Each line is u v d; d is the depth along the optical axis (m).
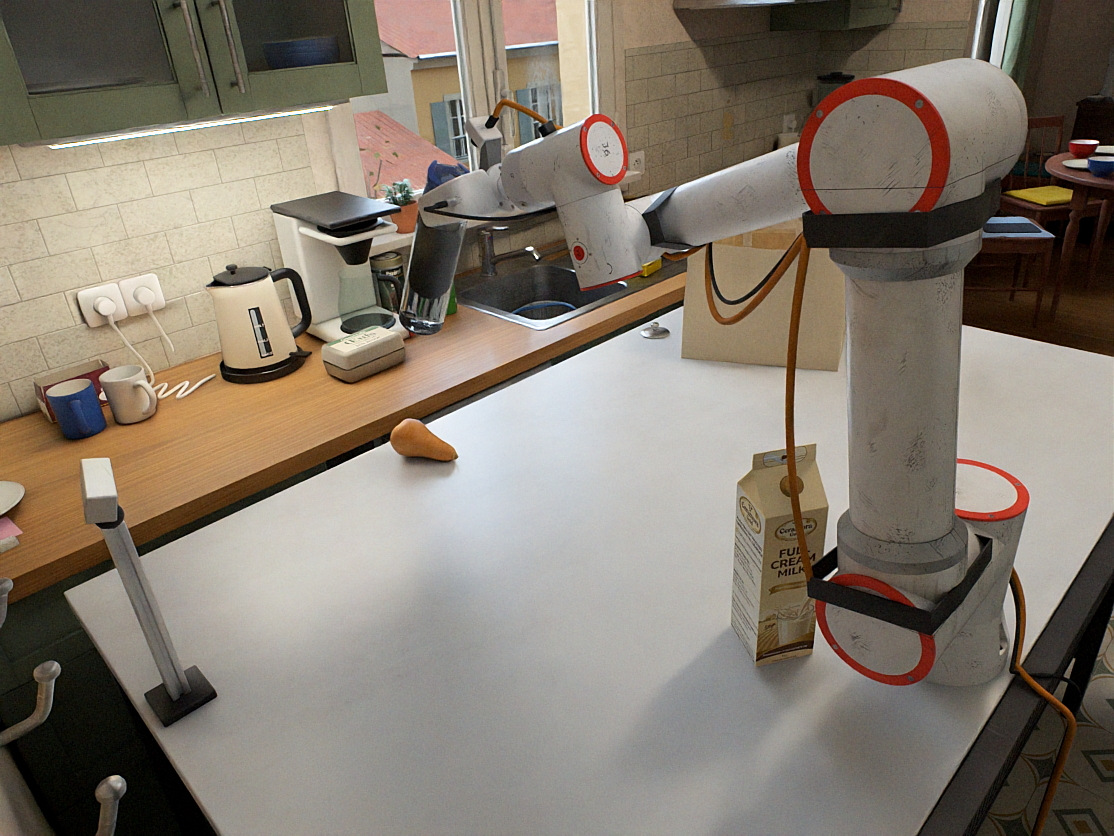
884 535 0.699
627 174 2.584
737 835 0.719
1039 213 4.223
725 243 1.745
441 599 1.032
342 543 1.154
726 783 0.767
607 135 0.888
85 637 1.259
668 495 1.216
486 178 0.968
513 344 1.804
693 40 2.772
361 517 1.211
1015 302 4.260
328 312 1.891
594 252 0.902
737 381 1.558
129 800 1.407
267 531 1.192
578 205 0.891
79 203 1.582
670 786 0.768
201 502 1.302
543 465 1.317
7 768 1.067
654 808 0.748
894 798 0.743
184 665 0.952
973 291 4.446
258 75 1.415
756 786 0.763
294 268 1.838
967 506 0.794
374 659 0.942
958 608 0.717
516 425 1.448
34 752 1.253
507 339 1.833
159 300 1.733
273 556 1.136
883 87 0.546
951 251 0.584
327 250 1.839
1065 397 1.422
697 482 1.244
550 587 1.040
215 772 0.813
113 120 1.275
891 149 0.558
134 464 1.407
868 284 0.623
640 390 1.547
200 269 1.788
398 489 1.276
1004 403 1.415
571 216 0.900
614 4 2.453
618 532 1.139
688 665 0.905
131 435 1.508
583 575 1.058
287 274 1.734
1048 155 5.363
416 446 1.328
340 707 0.880
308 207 1.771
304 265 1.810
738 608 0.923
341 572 1.094
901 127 0.547
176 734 0.859
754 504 0.827
